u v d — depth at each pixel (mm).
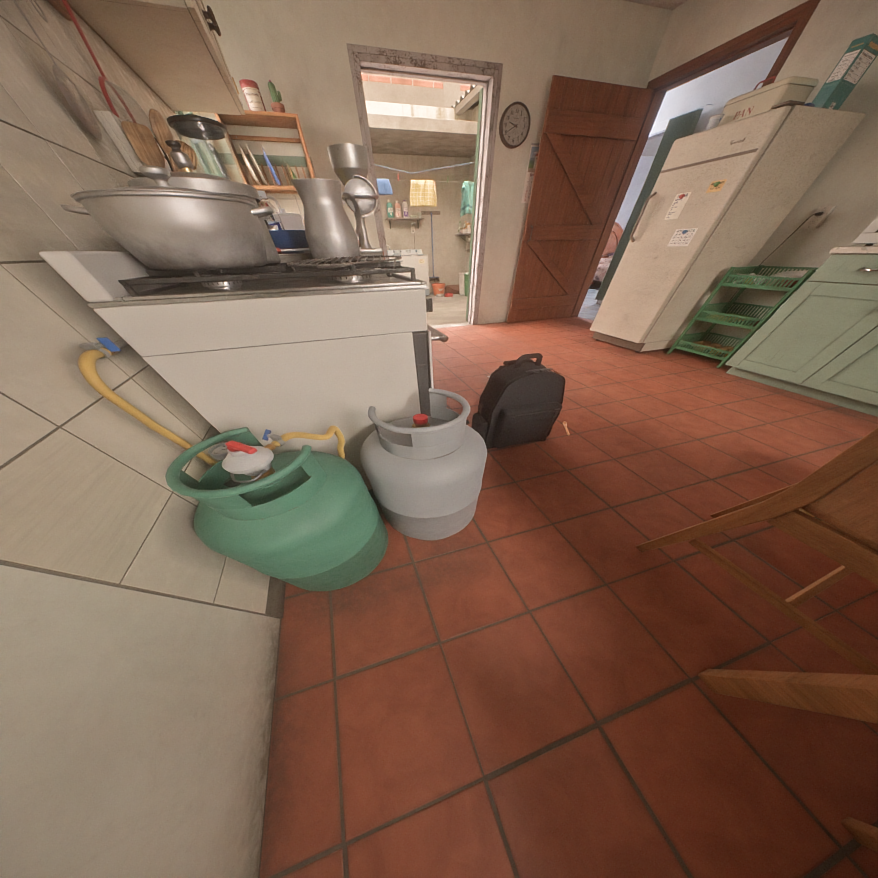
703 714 543
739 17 1655
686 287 1914
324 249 666
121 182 641
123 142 665
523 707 557
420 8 1628
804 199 1644
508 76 1922
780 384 1716
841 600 708
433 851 426
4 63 438
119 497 387
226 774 416
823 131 1381
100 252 419
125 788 296
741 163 1431
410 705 564
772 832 433
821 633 513
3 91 420
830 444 1245
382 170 4235
